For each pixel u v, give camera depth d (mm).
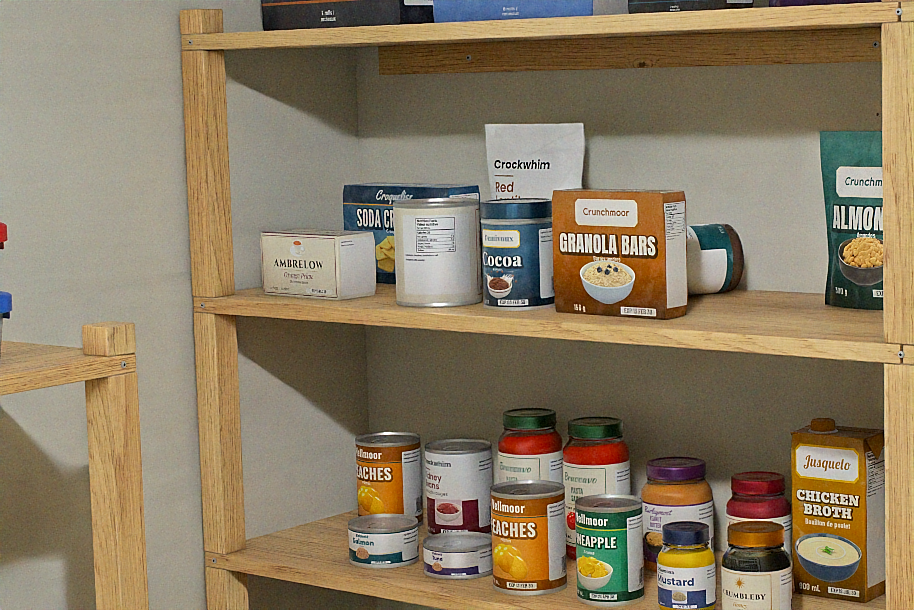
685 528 2232
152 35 2510
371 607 2877
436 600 2356
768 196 2417
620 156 2542
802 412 2420
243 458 2667
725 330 2090
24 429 2387
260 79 2657
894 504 1976
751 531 2153
